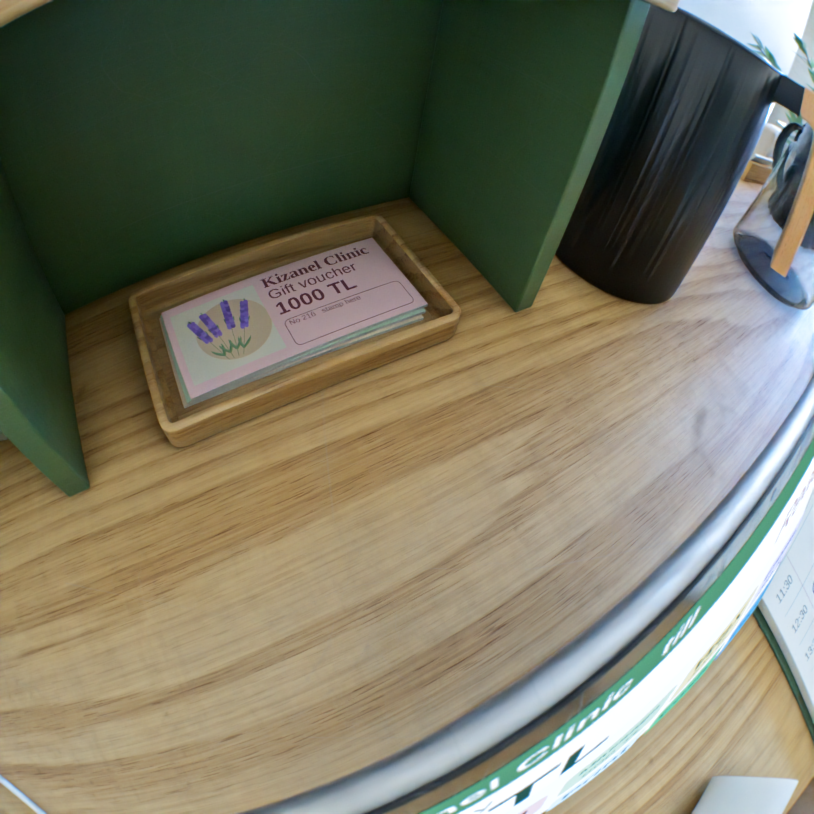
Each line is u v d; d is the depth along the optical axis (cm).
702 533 6.8
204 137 24.1
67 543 19.9
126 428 24.0
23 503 20.4
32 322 19.6
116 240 26.0
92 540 20.3
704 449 28.0
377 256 31.5
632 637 5.7
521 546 23.4
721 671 19.8
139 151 22.2
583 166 22.2
